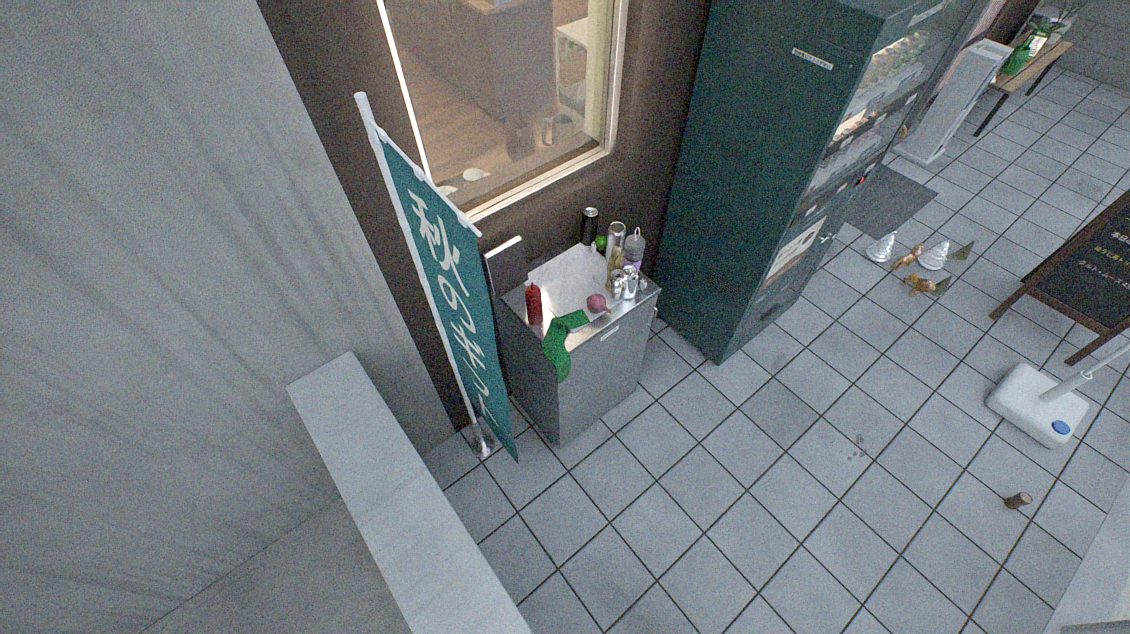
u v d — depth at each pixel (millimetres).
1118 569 2097
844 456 2396
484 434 2460
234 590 1922
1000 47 3246
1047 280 2648
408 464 1373
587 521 2216
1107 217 2390
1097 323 2554
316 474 1926
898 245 3259
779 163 1703
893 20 1270
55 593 1462
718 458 2390
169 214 1015
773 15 1461
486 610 1162
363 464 1373
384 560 1227
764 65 1563
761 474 2344
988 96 4368
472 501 2268
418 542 1252
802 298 2989
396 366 1817
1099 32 4371
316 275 1340
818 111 1502
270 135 1043
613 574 2088
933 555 2132
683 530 2193
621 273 1699
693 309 2551
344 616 1870
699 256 2296
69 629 1596
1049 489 2301
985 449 2418
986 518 2224
